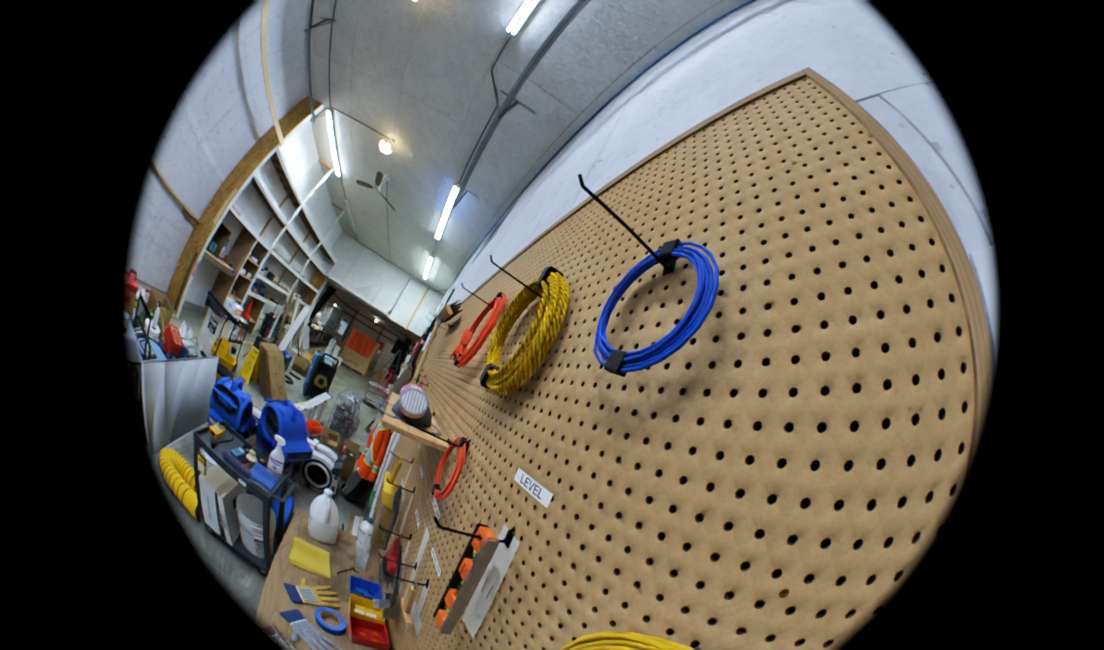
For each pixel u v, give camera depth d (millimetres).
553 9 1401
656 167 506
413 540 532
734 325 211
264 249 3585
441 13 1455
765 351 174
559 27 1366
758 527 105
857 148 125
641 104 1100
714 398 194
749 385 173
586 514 223
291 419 1426
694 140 428
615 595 139
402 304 9713
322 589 300
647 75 1627
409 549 523
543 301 483
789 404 137
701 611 85
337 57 1802
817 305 147
